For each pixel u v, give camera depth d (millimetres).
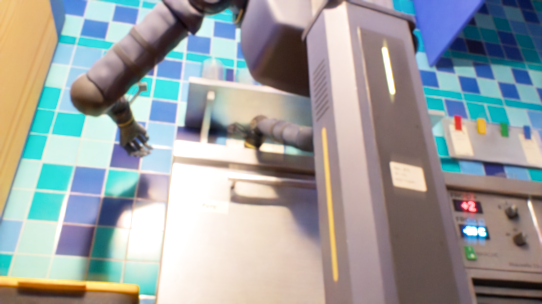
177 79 1886
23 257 1414
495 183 1174
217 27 2084
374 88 634
